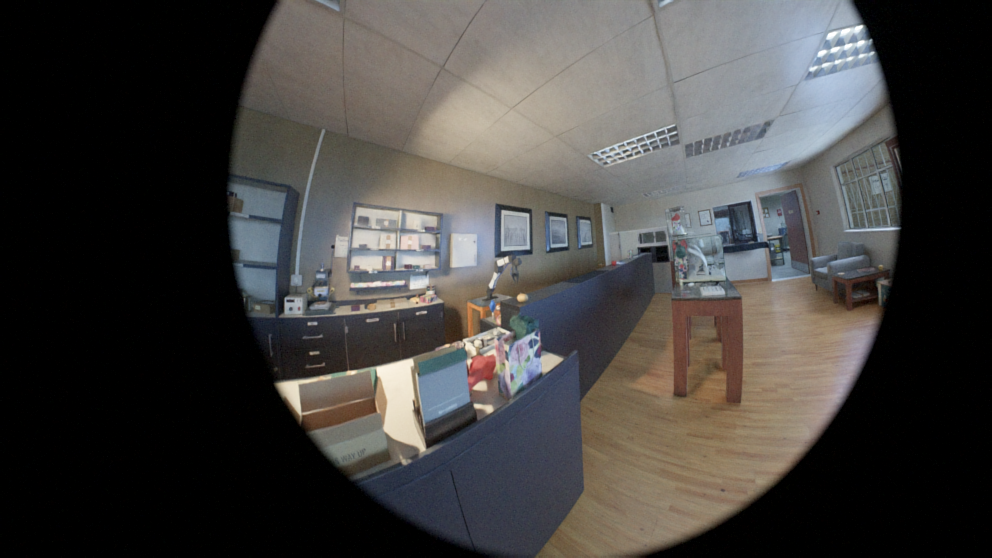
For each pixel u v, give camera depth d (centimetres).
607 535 37.9
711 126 179.1
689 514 38.3
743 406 91.3
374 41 72.1
